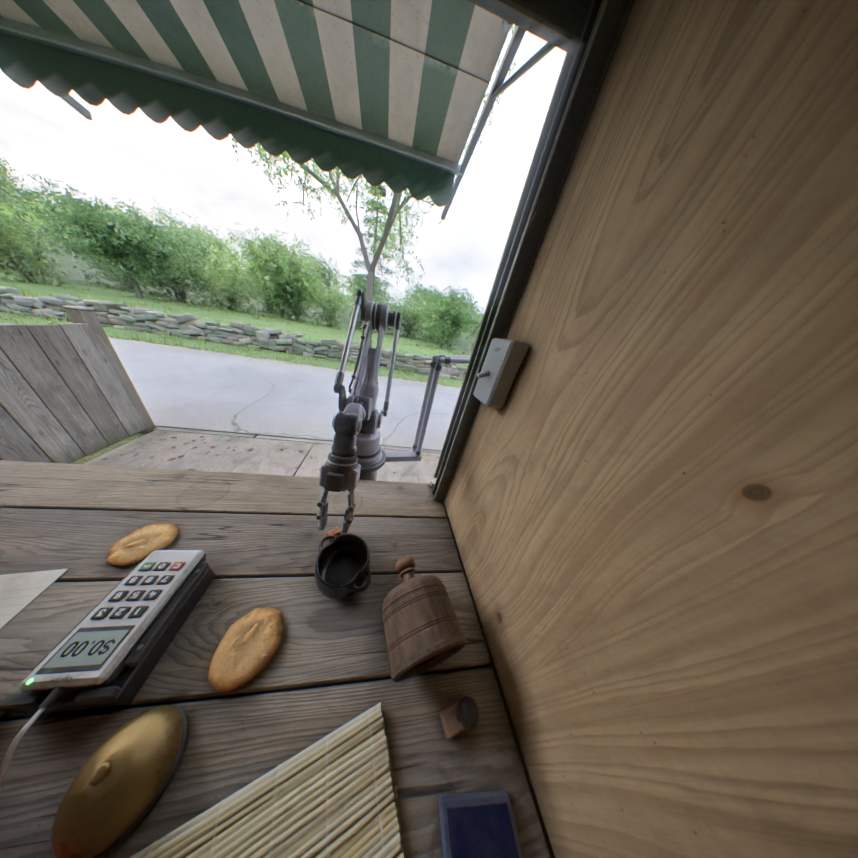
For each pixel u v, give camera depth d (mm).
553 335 269
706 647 127
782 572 106
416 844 197
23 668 238
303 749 230
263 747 226
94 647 228
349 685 277
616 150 209
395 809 207
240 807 192
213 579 351
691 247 149
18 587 295
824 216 102
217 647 280
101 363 1489
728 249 132
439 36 538
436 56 576
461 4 482
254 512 476
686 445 144
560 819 200
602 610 184
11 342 1100
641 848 144
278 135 801
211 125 768
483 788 229
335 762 222
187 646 279
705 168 145
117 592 270
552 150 262
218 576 357
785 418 109
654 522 156
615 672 170
